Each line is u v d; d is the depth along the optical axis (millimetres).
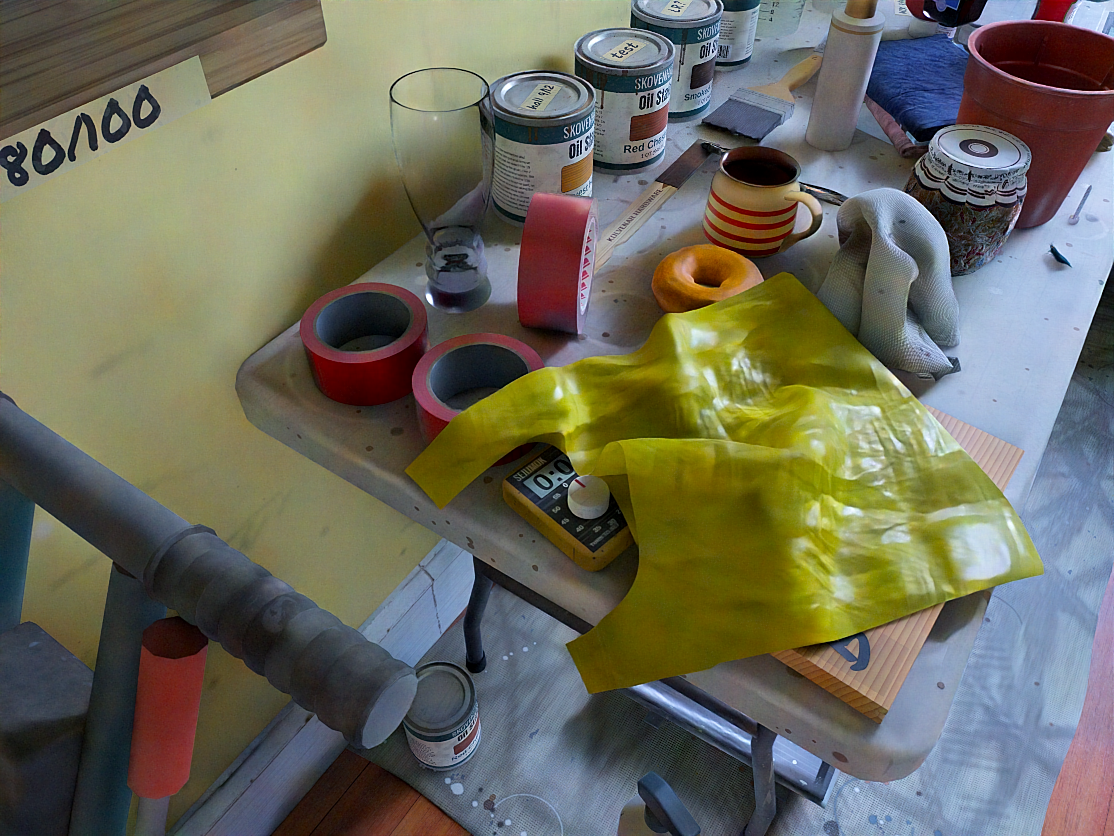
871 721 524
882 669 527
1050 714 1299
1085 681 1336
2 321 587
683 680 1000
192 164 663
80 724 397
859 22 907
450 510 635
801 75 1118
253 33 312
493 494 644
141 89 284
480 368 709
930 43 1107
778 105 1053
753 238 832
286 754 1116
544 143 819
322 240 817
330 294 733
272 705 1080
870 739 516
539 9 958
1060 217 914
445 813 1193
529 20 951
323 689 305
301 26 328
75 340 639
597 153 955
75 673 422
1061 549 1508
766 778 1013
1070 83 890
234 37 307
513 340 694
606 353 756
